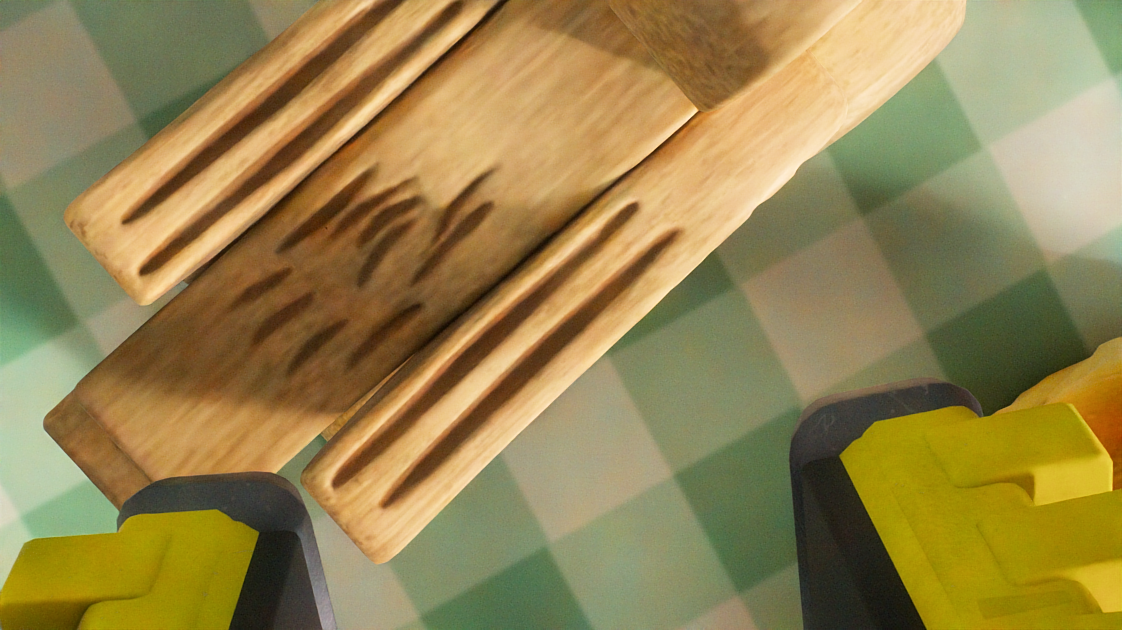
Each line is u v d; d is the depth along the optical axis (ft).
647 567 0.868
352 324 0.679
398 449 0.625
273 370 0.689
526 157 0.657
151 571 0.428
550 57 0.652
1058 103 0.867
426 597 0.861
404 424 0.631
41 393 0.841
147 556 0.431
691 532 0.868
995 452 0.424
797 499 0.457
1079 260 0.873
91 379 0.680
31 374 0.840
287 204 0.672
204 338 0.687
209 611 0.418
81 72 0.832
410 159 0.658
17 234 0.835
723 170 0.665
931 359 0.871
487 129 0.655
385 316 0.675
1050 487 0.421
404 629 0.862
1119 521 0.398
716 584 0.871
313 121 0.638
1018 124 0.866
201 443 0.686
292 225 0.672
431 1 0.646
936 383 0.450
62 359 0.841
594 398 0.860
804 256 0.863
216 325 0.687
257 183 0.629
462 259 0.665
